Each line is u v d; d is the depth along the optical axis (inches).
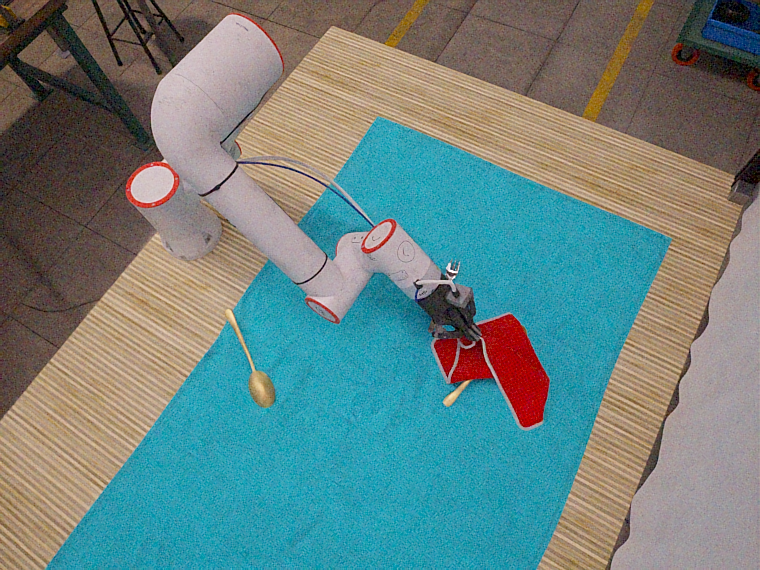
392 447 40.78
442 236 48.16
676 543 29.58
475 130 52.97
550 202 48.81
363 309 45.74
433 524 38.31
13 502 41.10
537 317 44.29
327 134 54.13
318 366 43.86
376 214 49.65
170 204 42.51
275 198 51.29
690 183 48.65
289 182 51.96
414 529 38.27
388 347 43.88
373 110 55.01
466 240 47.81
